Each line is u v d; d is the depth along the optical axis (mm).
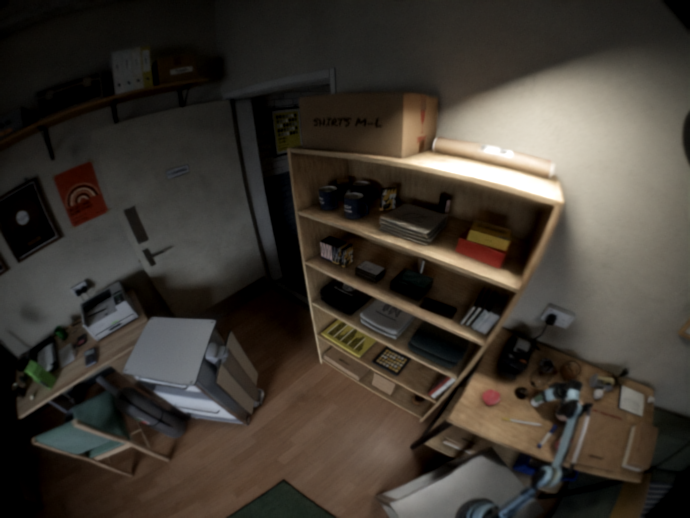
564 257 769
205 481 996
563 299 830
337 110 748
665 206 380
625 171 467
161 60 1004
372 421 1469
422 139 783
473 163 699
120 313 1298
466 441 1026
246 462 1177
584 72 402
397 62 817
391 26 723
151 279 1681
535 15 378
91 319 1184
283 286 2774
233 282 2335
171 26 1041
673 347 401
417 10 617
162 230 1635
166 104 1380
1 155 578
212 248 2032
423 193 1059
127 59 842
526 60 518
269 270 2698
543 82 527
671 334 417
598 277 682
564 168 636
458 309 947
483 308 830
